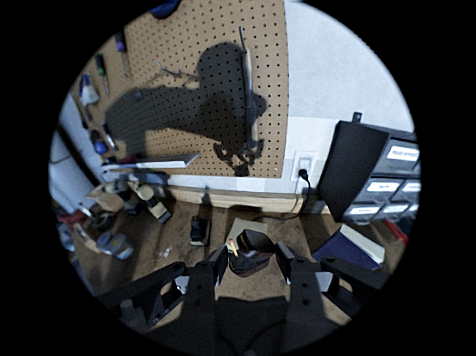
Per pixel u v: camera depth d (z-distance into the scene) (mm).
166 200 596
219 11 124
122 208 553
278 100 232
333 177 272
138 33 154
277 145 302
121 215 498
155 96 283
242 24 139
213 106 277
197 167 424
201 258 315
